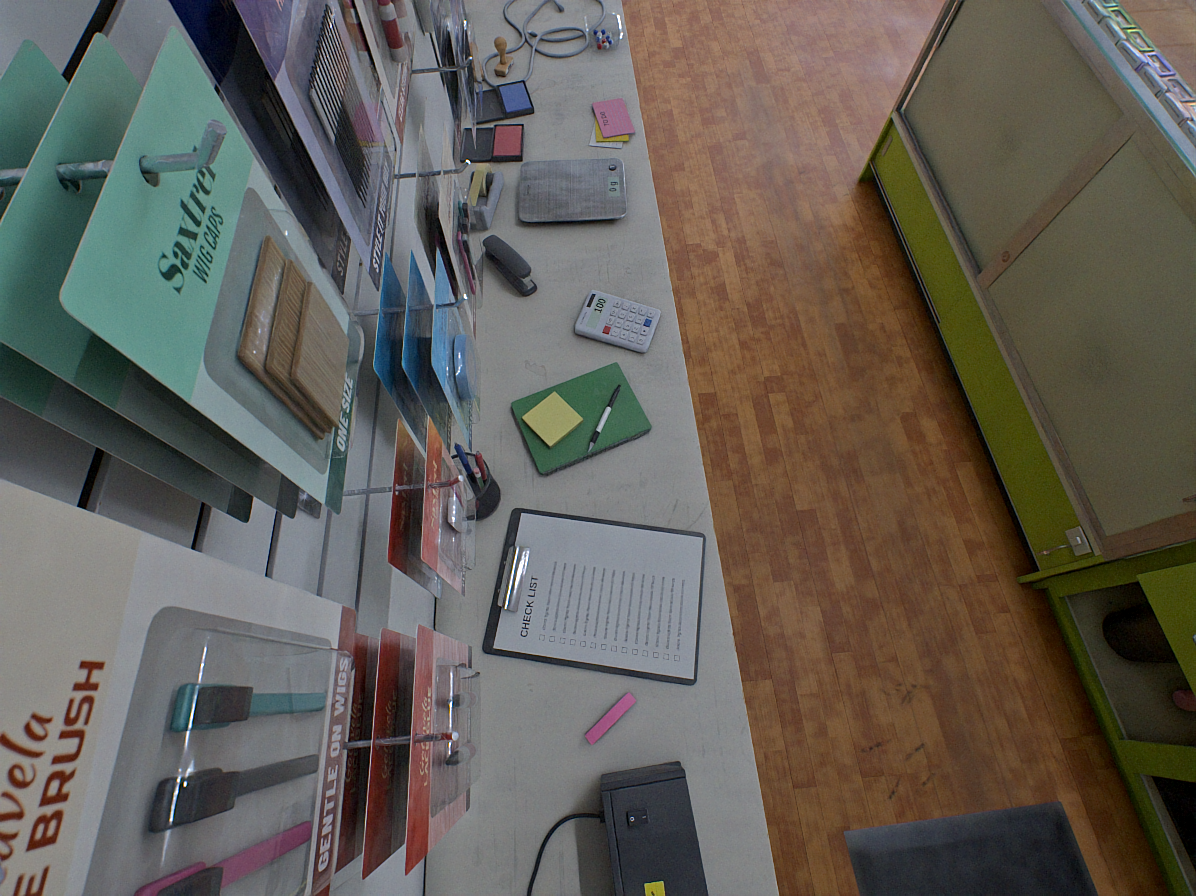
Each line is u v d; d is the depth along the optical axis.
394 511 0.444
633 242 1.145
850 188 2.441
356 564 0.536
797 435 1.941
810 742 1.544
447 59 0.812
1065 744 1.532
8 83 0.186
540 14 1.492
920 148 2.068
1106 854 1.427
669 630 0.819
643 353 1.030
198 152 0.172
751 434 1.946
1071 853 1.422
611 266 1.119
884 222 2.354
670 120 2.650
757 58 2.841
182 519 0.314
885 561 1.752
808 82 2.753
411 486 0.450
